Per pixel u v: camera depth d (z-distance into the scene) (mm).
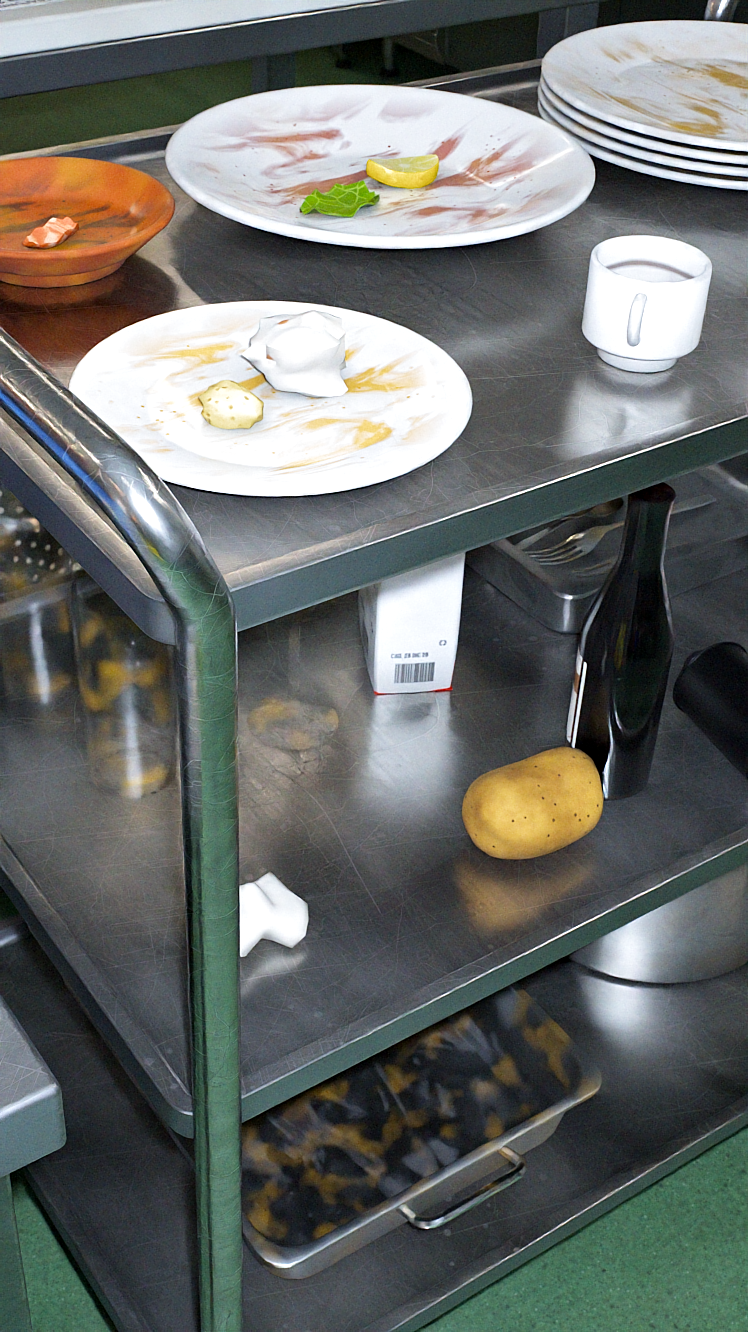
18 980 1394
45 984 1391
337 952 990
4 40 1207
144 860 1045
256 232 1017
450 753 1142
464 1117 1300
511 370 885
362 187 1037
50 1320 1365
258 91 2005
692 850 1075
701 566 1288
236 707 692
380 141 1107
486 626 1264
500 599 1294
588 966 1427
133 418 805
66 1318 1367
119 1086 1311
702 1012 1399
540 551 1338
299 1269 1156
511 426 835
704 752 1155
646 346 869
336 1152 1269
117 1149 1263
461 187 1061
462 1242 1212
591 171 1021
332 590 720
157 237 1004
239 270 971
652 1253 1440
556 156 1057
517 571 1252
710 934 1388
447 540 746
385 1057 1344
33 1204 1451
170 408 819
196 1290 1172
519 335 919
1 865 1016
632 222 1057
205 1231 900
